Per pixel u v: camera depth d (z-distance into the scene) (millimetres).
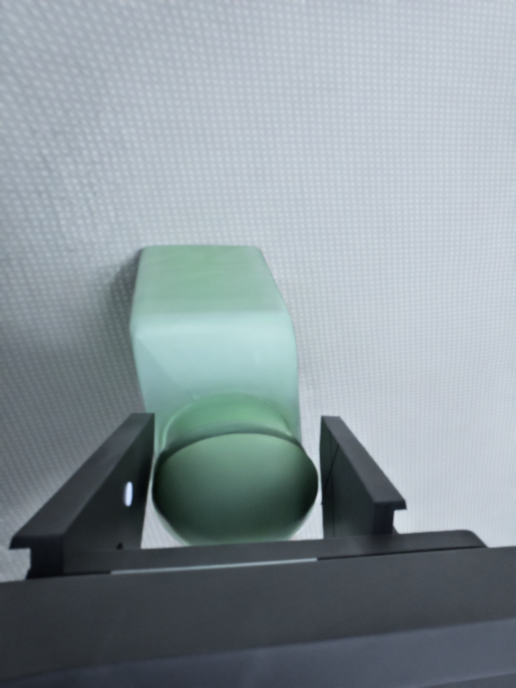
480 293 254
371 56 189
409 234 226
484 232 238
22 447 216
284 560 78
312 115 193
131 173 182
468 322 258
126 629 53
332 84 189
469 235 235
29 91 163
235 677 52
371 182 210
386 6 182
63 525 71
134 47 166
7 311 190
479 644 61
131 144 178
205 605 59
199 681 51
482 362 274
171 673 50
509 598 66
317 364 243
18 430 212
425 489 308
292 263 216
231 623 56
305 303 227
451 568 72
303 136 195
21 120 166
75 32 161
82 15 160
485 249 242
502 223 239
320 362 244
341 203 211
